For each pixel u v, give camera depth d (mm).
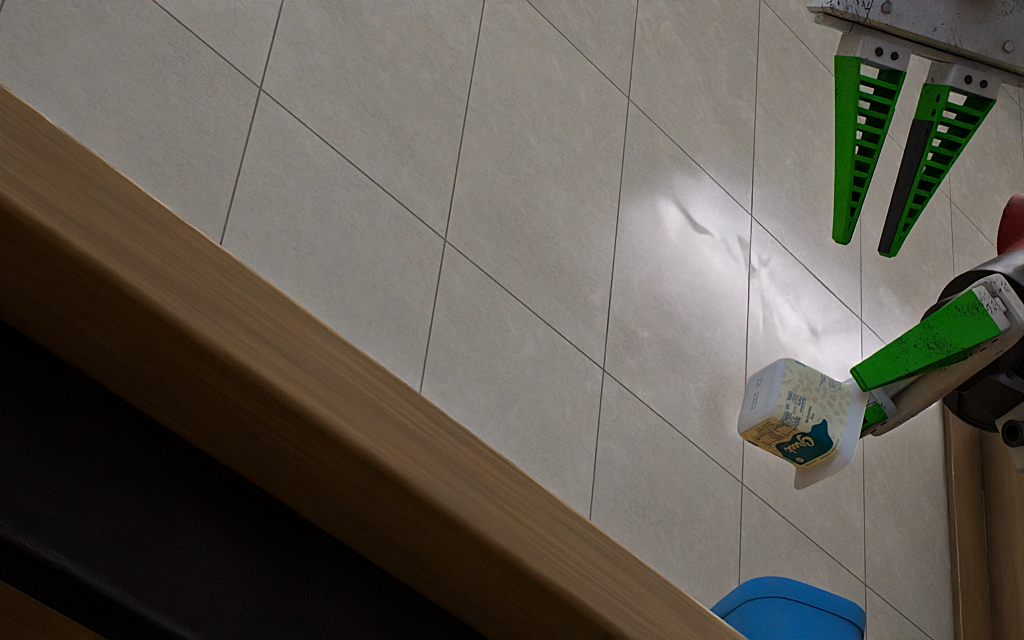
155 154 1598
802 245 2478
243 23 1749
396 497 584
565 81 2158
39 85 1524
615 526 1928
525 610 630
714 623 682
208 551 561
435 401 1773
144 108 1608
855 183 1058
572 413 1939
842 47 1049
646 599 654
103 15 1609
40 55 1537
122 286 517
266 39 1766
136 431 556
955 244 2873
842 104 1050
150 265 526
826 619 851
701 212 2299
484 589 622
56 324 532
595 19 2261
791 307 2393
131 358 541
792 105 2602
